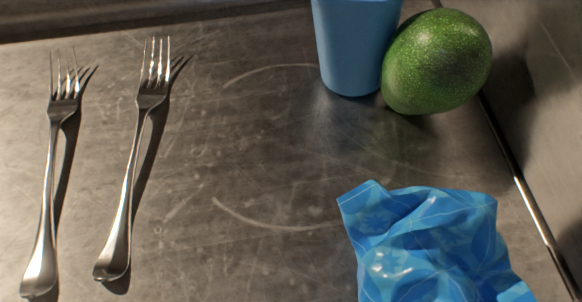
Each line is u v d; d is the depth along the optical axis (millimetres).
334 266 349
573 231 326
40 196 389
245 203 378
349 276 345
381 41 372
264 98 432
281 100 430
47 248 364
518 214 365
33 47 474
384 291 309
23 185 395
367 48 376
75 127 423
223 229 368
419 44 334
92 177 396
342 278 345
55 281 351
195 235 366
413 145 399
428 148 397
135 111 430
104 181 394
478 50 329
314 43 463
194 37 474
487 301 326
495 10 380
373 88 418
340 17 356
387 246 316
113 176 396
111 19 489
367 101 425
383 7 343
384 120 414
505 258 335
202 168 396
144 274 352
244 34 473
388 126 410
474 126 407
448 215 306
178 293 344
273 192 382
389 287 306
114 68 457
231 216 373
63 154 409
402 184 381
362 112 419
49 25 487
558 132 325
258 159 399
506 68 376
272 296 340
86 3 483
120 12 491
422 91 345
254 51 461
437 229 315
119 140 414
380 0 339
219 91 438
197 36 474
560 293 334
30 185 395
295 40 466
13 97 443
